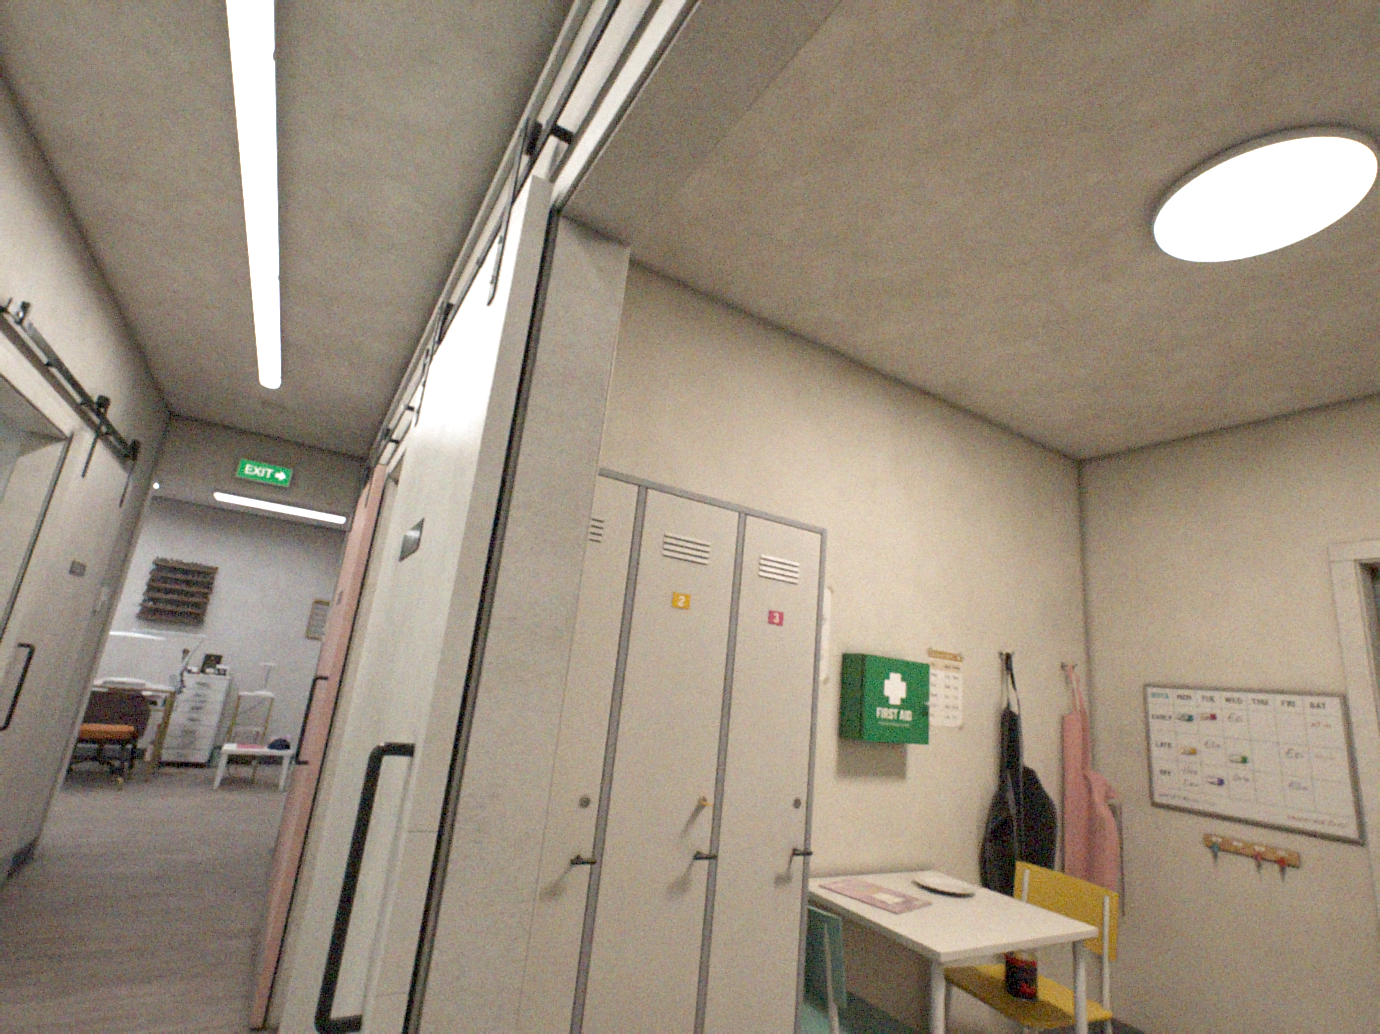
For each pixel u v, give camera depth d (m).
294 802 2.773
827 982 1.643
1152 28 1.328
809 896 2.068
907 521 2.757
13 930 2.835
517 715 0.914
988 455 3.123
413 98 1.686
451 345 1.478
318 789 2.512
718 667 1.633
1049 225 1.882
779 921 1.608
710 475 2.277
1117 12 1.306
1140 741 3.007
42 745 3.206
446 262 2.367
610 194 1.017
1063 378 2.703
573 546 0.996
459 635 0.887
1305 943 2.417
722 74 0.798
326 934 1.207
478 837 0.863
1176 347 2.404
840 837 2.317
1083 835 2.934
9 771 2.855
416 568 1.215
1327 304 2.087
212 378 3.677
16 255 2.033
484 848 0.865
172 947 2.836
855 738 2.316
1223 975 2.592
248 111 1.698
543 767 0.921
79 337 2.637
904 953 2.382
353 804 1.265
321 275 2.537
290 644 7.550
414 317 2.776
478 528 0.923
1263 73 1.393
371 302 2.694
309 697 2.572
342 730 2.574
